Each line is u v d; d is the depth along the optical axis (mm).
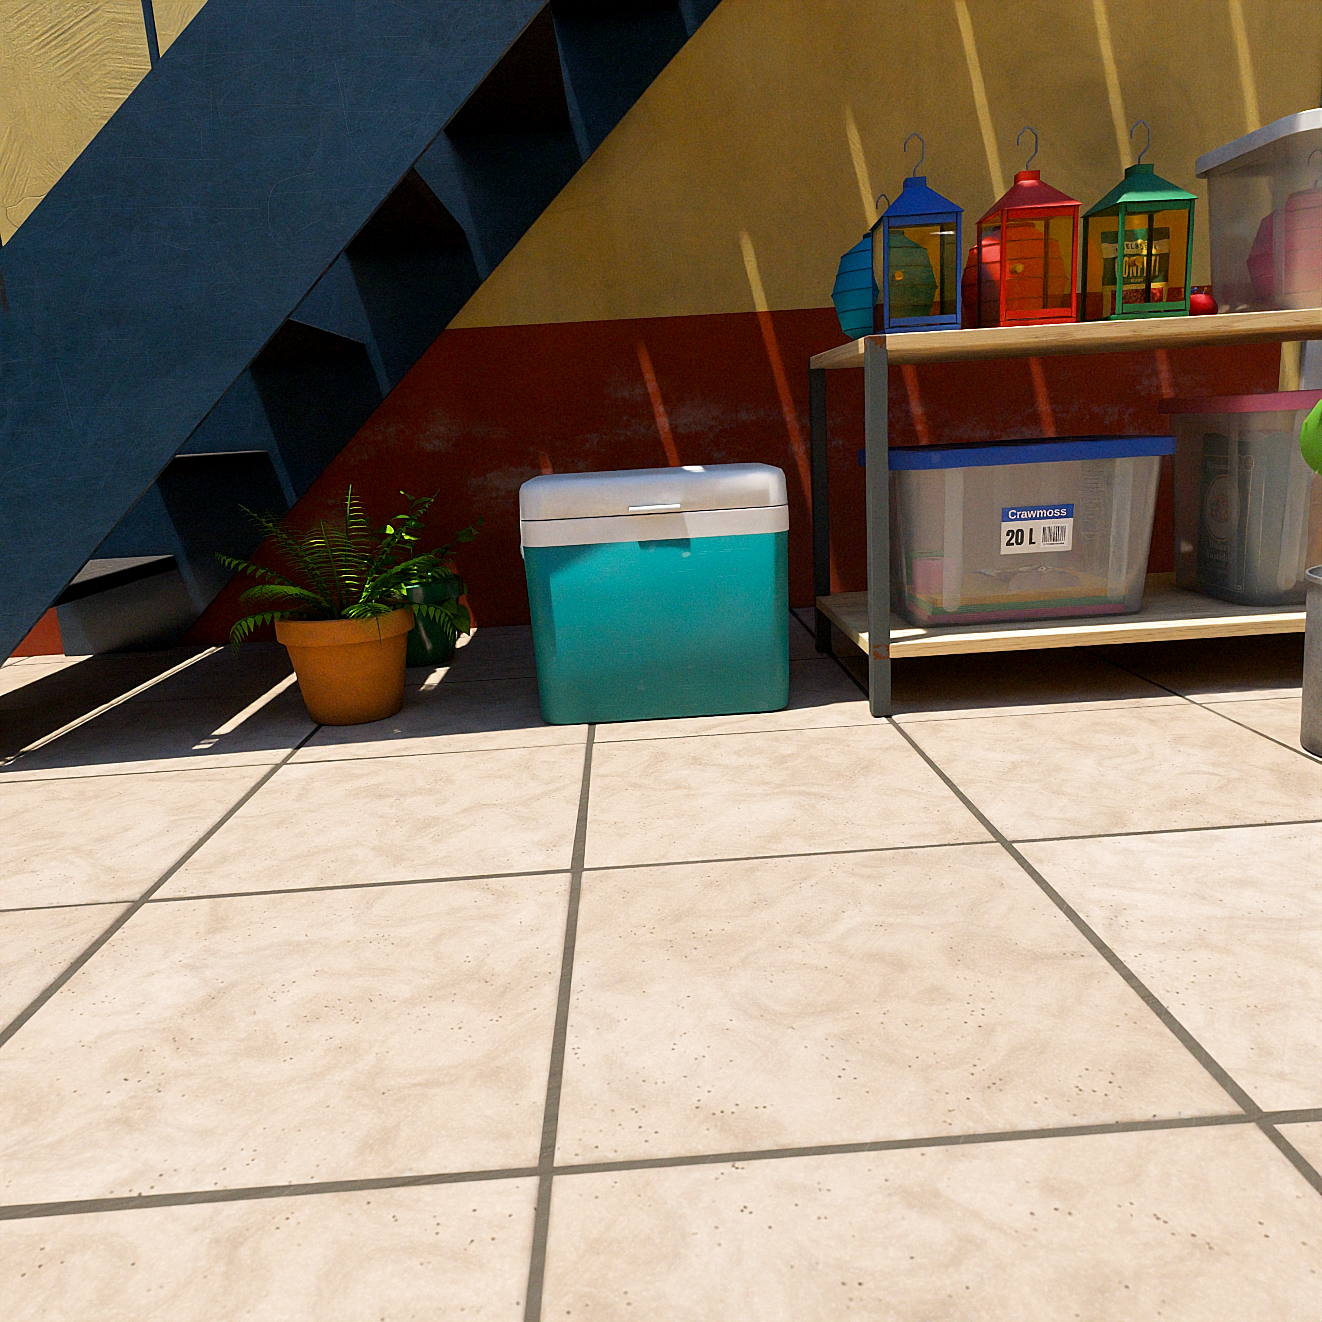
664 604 1438
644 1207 556
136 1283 527
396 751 1399
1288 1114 603
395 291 2079
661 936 849
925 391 2187
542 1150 608
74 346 1289
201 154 1248
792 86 2055
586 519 1406
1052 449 1413
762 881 939
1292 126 1363
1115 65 2069
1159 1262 502
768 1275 507
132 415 1308
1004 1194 550
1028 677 1586
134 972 845
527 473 2194
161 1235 558
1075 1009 714
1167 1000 721
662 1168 584
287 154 1251
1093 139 2096
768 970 787
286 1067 702
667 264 2117
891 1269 507
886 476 1357
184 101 1235
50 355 1290
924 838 1014
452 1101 655
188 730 1566
